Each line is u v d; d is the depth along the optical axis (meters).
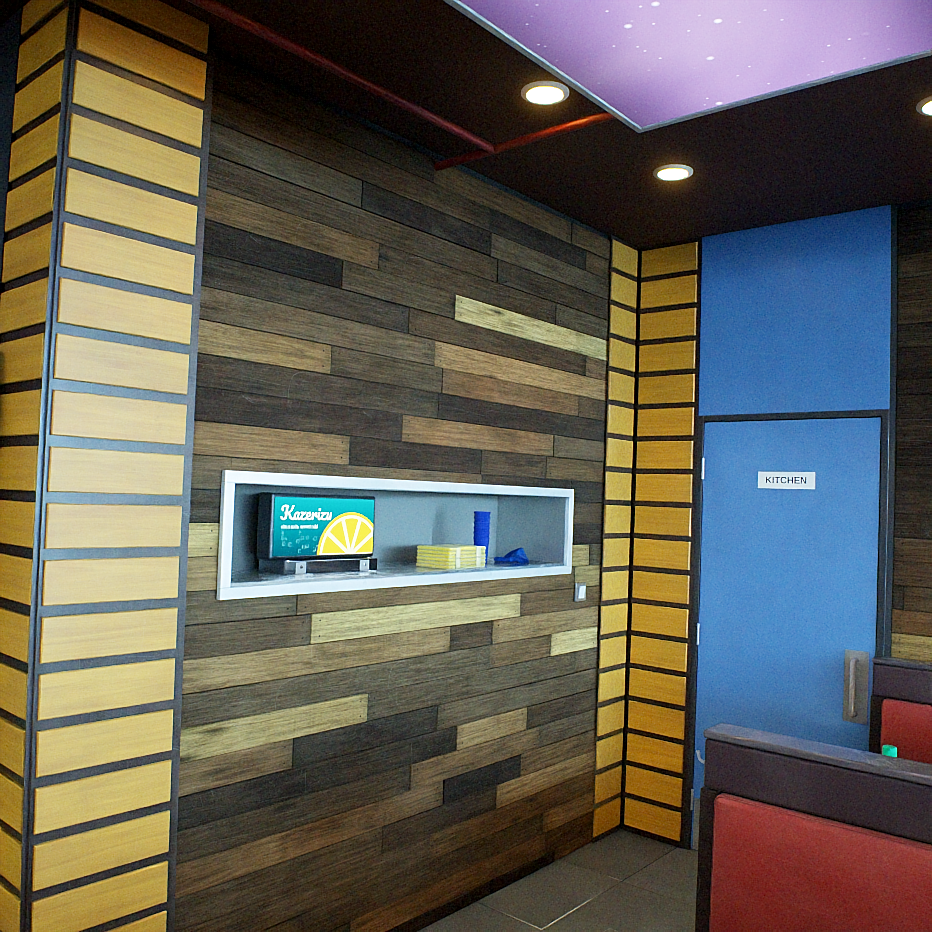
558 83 2.699
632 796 4.305
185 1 2.304
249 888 2.657
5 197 2.323
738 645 3.992
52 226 2.103
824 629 3.737
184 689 2.489
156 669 2.312
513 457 3.673
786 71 1.995
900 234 3.615
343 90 2.810
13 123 2.320
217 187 2.569
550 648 3.884
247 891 2.652
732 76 2.033
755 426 3.994
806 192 3.553
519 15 1.812
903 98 2.687
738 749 2.215
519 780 3.709
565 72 2.052
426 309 3.254
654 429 4.324
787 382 3.906
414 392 3.209
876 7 1.712
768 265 3.991
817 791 2.077
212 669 2.560
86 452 2.164
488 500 4.163
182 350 2.380
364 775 3.025
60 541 2.113
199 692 2.526
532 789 3.781
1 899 2.123
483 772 3.521
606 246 4.224
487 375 3.537
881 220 3.663
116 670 2.225
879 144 3.043
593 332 4.142
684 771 4.128
